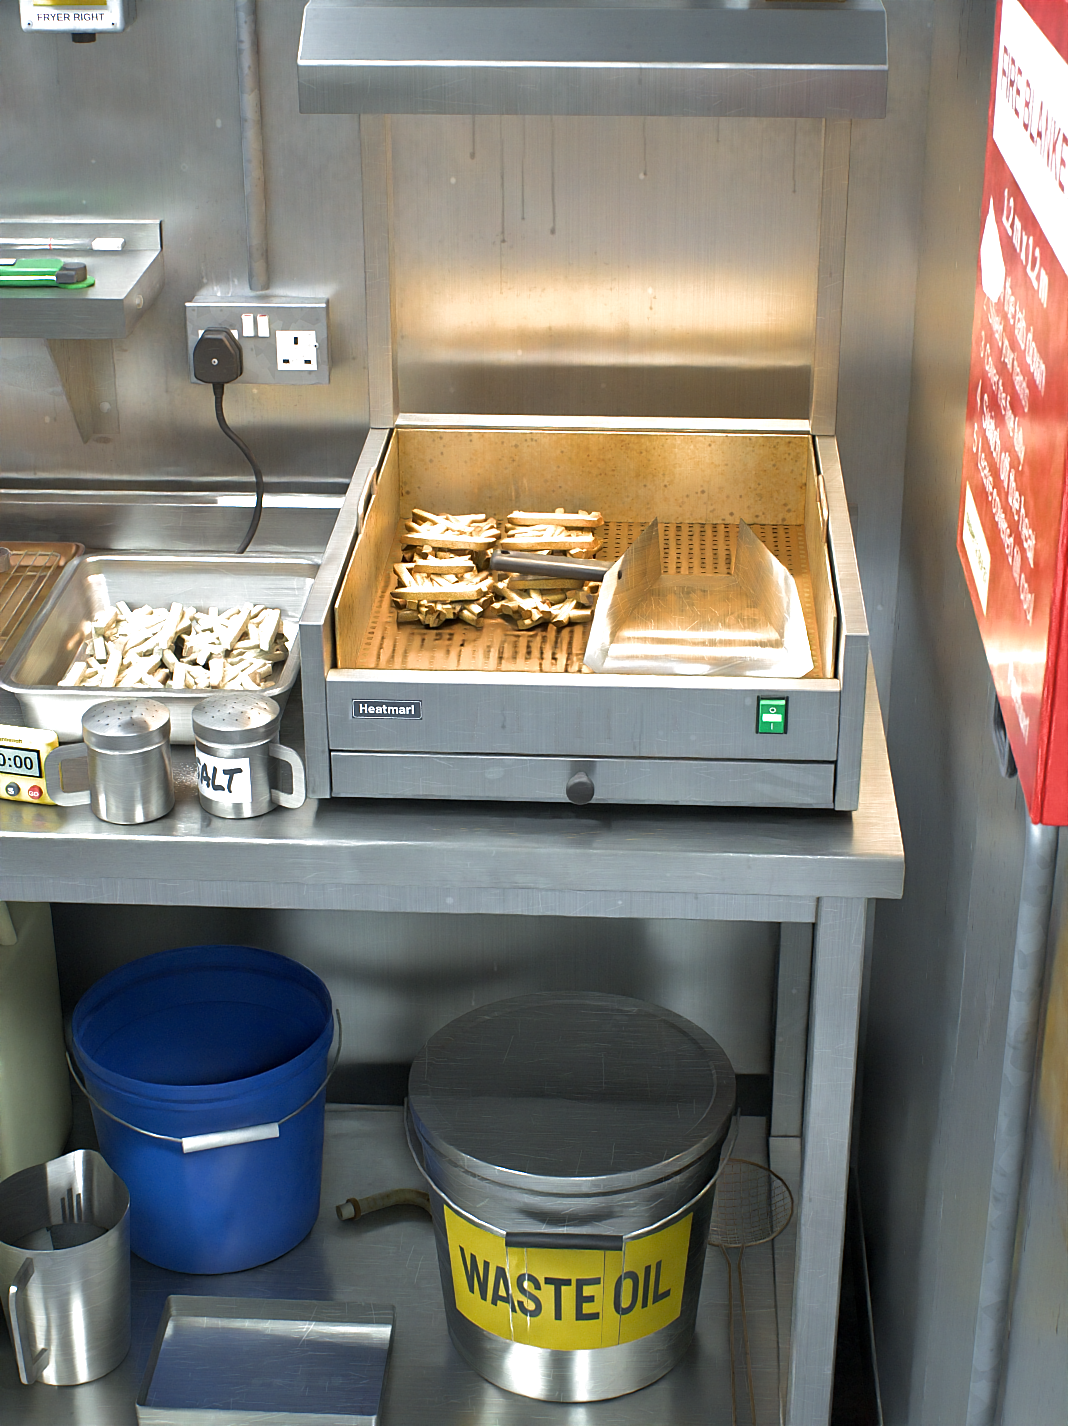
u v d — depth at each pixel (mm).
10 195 2425
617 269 2422
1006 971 1687
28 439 2540
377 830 1984
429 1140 2283
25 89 2376
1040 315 1108
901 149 2352
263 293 2455
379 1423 2337
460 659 2110
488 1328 2353
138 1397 2338
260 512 2490
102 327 2282
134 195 2418
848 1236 2921
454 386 2486
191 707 2094
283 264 2440
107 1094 2464
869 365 2450
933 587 2205
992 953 1761
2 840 1983
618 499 2398
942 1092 2046
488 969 2795
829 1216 2131
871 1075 2723
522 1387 2370
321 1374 2408
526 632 2162
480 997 2812
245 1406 2366
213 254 2440
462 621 2185
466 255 2425
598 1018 2453
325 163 2392
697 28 1859
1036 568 1106
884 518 2522
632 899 2010
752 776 1969
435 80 1857
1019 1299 1588
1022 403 1160
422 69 1854
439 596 2169
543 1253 2267
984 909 1810
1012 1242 1589
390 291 2305
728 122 2350
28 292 2291
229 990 2675
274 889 2026
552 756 1976
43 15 2278
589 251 2415
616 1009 2468
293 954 2802
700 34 1856
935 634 2180
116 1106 2463
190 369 2451
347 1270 2558
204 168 2401
